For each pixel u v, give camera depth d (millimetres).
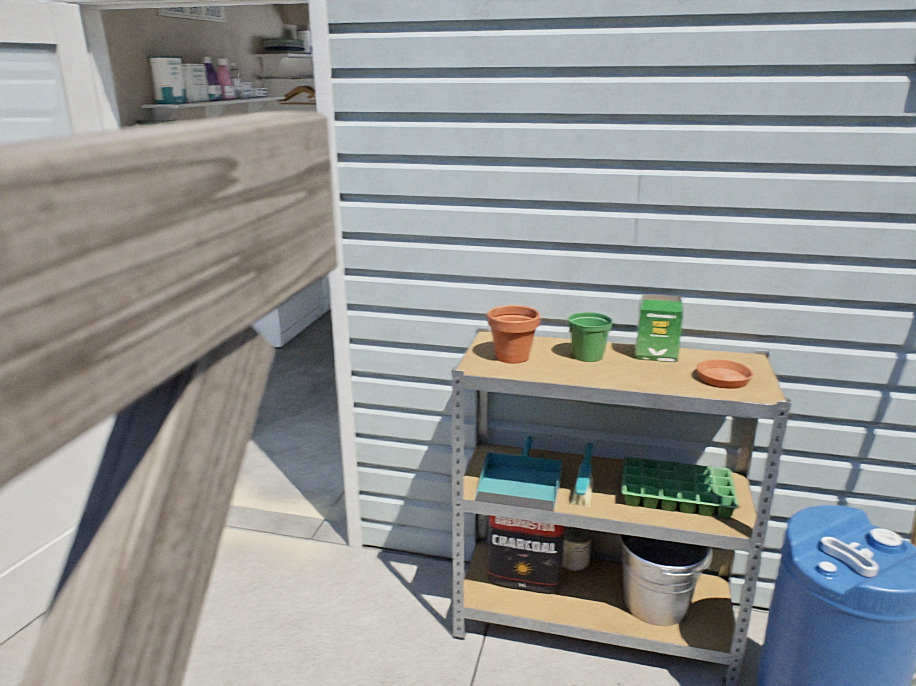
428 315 2369
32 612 2417
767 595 2423
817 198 1936
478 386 1981
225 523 323
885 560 1757
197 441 296
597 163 2062
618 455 2369
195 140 269
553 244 2181
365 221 2289
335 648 2306
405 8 2022
